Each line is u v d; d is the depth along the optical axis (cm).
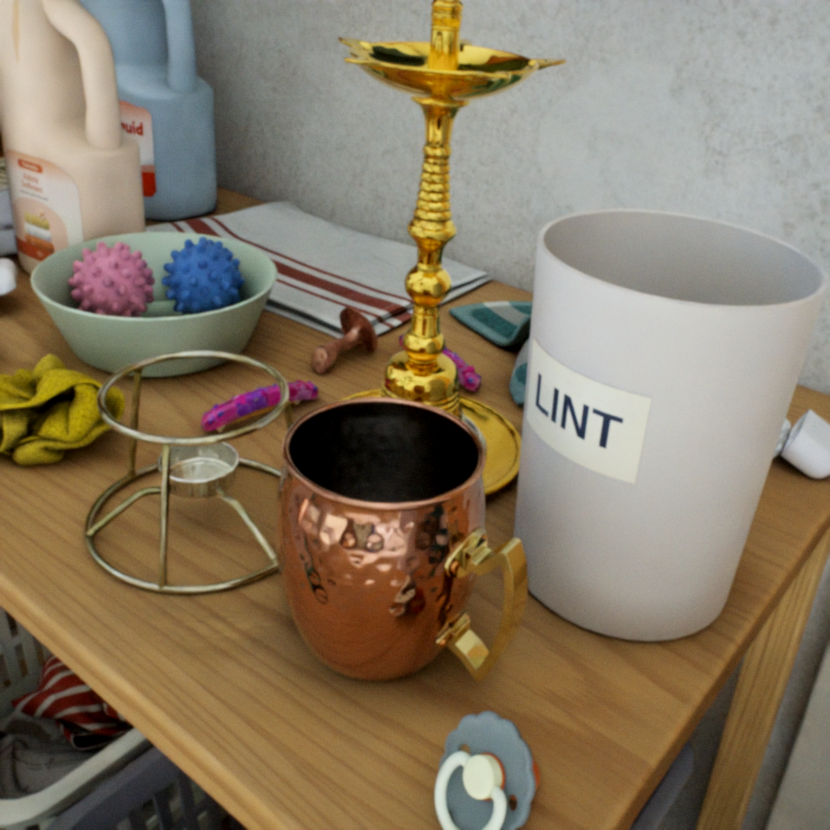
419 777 35.6
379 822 33.7
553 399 40.3
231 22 98.0
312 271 81.7
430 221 49.5
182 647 40.9
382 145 89.8
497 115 80.4
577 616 43.4
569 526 41.7
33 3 68.6
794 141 65.2
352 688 39.4
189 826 80.9
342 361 67.5
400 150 88.6
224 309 60.8
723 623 44.7
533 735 37.8
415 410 41.7
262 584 45.0
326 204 97.3
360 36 87.4
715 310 34.9
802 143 64.9
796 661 78.0
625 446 38.4
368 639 36.9
